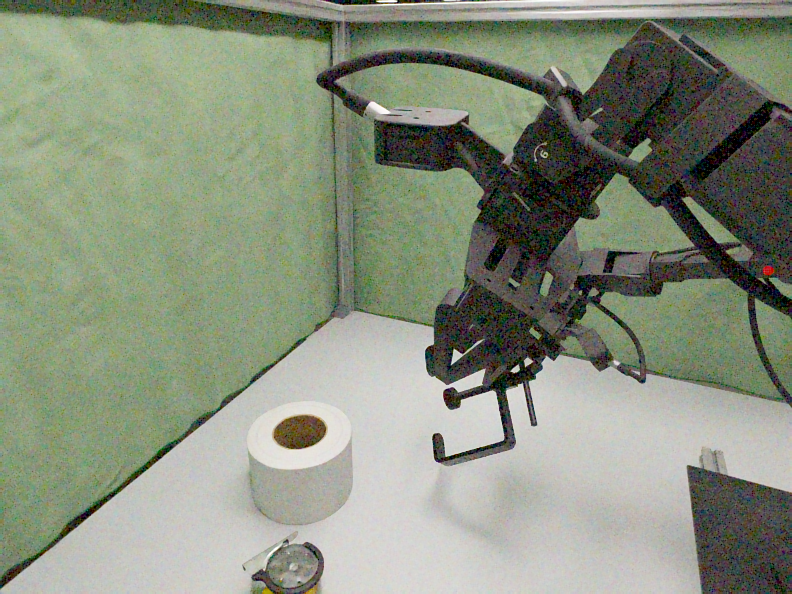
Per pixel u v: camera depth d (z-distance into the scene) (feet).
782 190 0.609
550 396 3.387
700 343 3.467
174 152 2.527
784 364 3.305
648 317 3.561
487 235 0.926
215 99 2.734
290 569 2.039
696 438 3.028
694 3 2.719
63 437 2.273
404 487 2.635
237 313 3.197
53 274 2.087
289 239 3.625
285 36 3.154
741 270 0.732
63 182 2.066
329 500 2.415
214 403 3.155
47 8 1.891
